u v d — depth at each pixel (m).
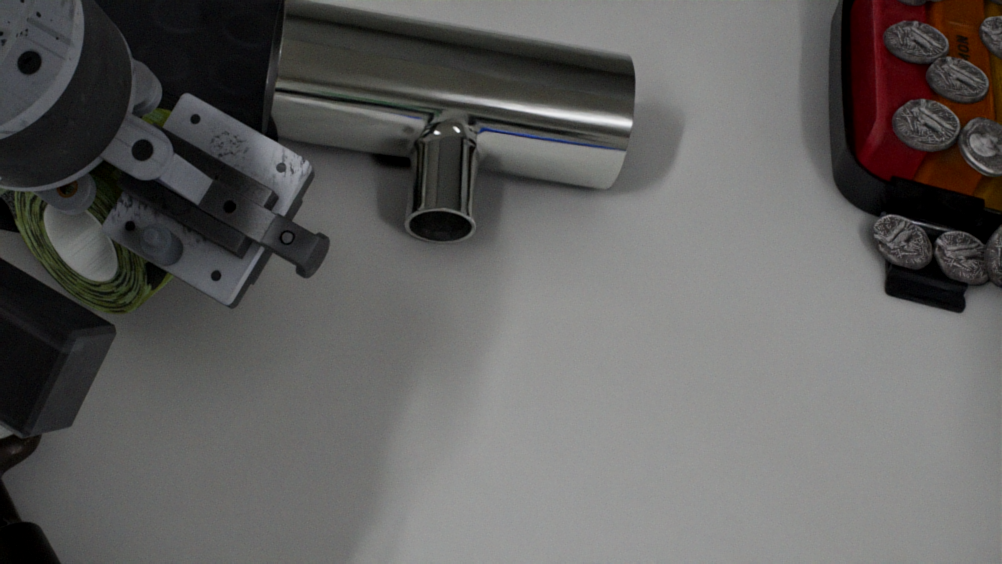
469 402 0.624
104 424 0.584
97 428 0.583
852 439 0.653
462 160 0.658
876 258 0.717
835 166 0.738
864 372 0.676
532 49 0.671
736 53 0.782
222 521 0.570
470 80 0.659
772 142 0.749
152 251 0.506
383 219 0.671
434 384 0.626
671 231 0.701
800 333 0.681
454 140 0.660
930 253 0.717
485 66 0.661
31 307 0.454
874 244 0.715
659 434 0.634
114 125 0.496
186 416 0.593
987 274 0.715
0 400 0.455
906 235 0.720
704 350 0.665
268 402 0.605
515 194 0.695
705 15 0.794
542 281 0.669
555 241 0.683
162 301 0.622
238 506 0.575
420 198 0.651
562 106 0.665
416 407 0.617
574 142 0.670
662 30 0.780
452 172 0.654
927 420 0.667
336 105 0.652
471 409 0.622
